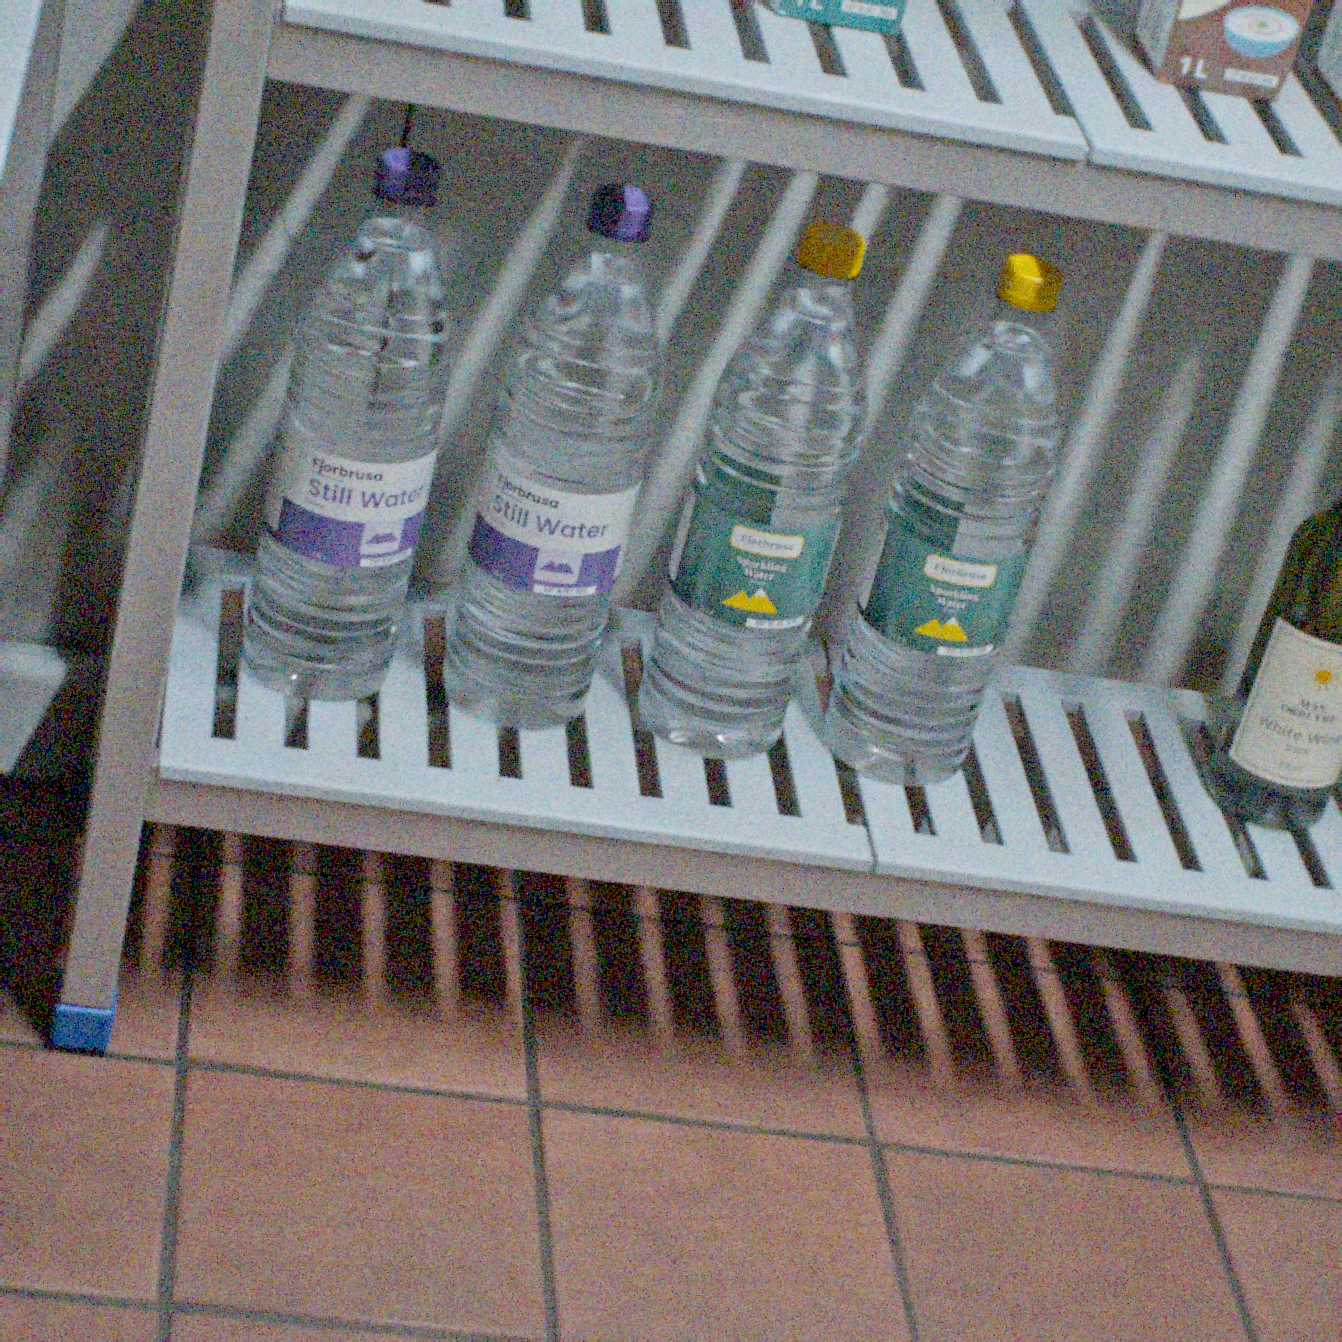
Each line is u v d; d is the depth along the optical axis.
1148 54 1.767
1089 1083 2.064
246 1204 1.798
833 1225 1.889
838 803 1.902
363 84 1.600
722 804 2.143
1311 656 1.917
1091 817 1.949
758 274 1.988
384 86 1.601
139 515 1.705
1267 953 1.919
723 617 1.862
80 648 2.085
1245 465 2.083
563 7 1.650
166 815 1.809
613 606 2.100
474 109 1.611
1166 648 2.149
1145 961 2.199
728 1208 1.882
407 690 1.908
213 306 1.647
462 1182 1.852
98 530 2.043
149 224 1.940
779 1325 1.805
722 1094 1.973
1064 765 1.995
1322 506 2.103
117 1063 1.880
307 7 1.575
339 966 2.001
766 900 1.871
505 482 1.825
